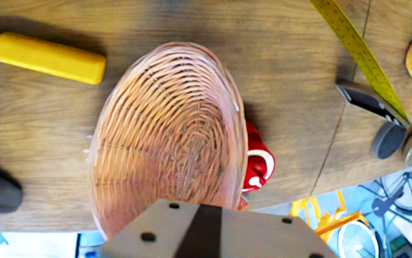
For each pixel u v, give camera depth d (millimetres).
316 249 91
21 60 203
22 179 298
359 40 197
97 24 229
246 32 268
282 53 291
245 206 389
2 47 190
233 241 97
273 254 86
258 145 299
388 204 1861
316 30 284
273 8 260
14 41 193
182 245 76
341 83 319
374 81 229
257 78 301
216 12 250
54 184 314
